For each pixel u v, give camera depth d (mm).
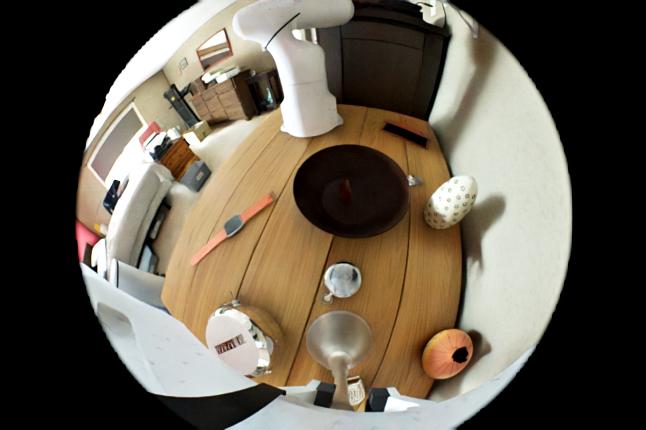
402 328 151
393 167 224
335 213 240
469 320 116
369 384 113
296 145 339
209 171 1449
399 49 225
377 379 116
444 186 158
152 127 1364
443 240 201
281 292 191
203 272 208
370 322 162
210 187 307
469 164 201
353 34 220
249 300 186
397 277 187
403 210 184
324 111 310
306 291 190
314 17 99
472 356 66
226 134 1962
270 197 258
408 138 328
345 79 396
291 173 294
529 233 53
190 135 1846
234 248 227
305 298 185
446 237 203
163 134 979
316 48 170
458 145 239
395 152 304
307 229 233
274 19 86
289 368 135
